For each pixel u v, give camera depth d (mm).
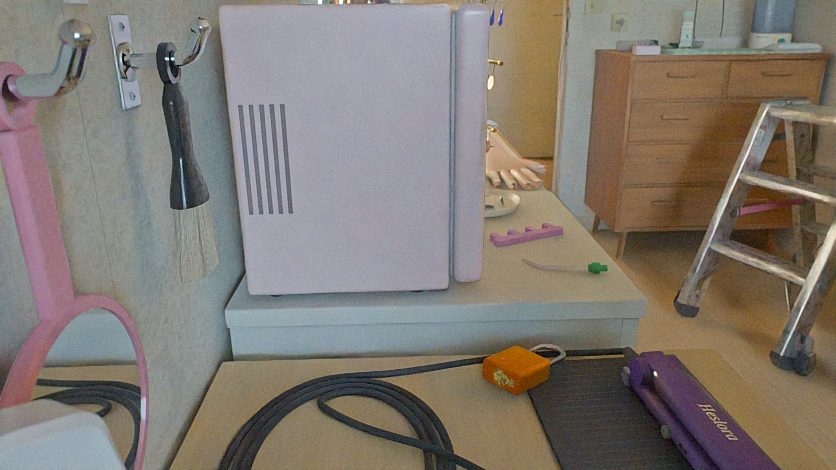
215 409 506
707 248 2202
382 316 596
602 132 2857
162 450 461
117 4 401
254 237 580
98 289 368
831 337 2137
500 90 4618
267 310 589
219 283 616
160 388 460
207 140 586
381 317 596
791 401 1788
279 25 520
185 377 513
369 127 553
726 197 2174
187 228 425
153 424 445
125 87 404
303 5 519
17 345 289
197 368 544
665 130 2594
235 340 602
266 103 541
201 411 504
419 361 573
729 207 2185
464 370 558
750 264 2078
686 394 449
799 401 1788
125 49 399
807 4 2706
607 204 2809
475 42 534
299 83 537
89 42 245
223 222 634
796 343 1904
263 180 563
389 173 567
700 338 2137
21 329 293
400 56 534
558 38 4513
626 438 461
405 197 576
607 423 478
